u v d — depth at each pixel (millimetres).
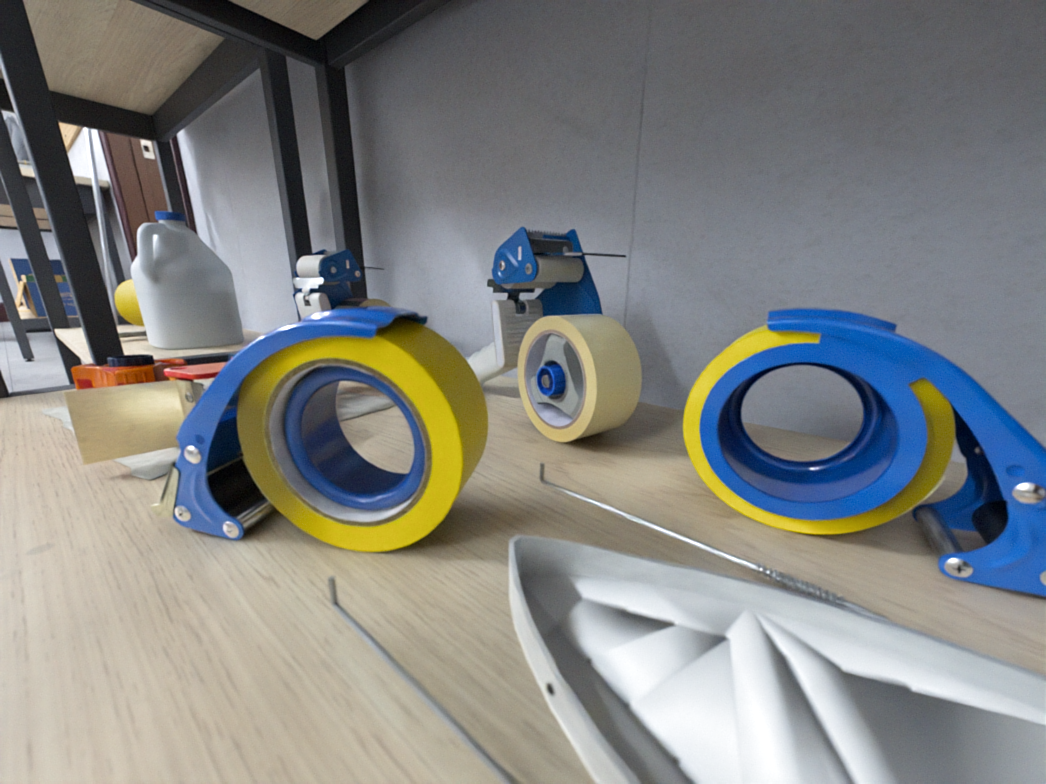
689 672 138
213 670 140
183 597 172
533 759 114
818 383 382
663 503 247
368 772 111
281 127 746
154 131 1183
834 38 327
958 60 291
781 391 402
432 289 696
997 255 299
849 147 335
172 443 304
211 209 1262
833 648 147
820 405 385
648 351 479
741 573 188
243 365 177
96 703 129
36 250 1059
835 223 350
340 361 174
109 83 992
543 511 238
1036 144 278
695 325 440
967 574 182
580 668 139
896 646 144
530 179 529
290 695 131
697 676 136
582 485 269
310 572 187
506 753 115
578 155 481
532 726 122
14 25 513
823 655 144
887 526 226
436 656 145
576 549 179
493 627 157
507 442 341
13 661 143
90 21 757
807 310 201
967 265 309
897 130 316
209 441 192
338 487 203
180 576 184
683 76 397
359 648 148
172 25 764
